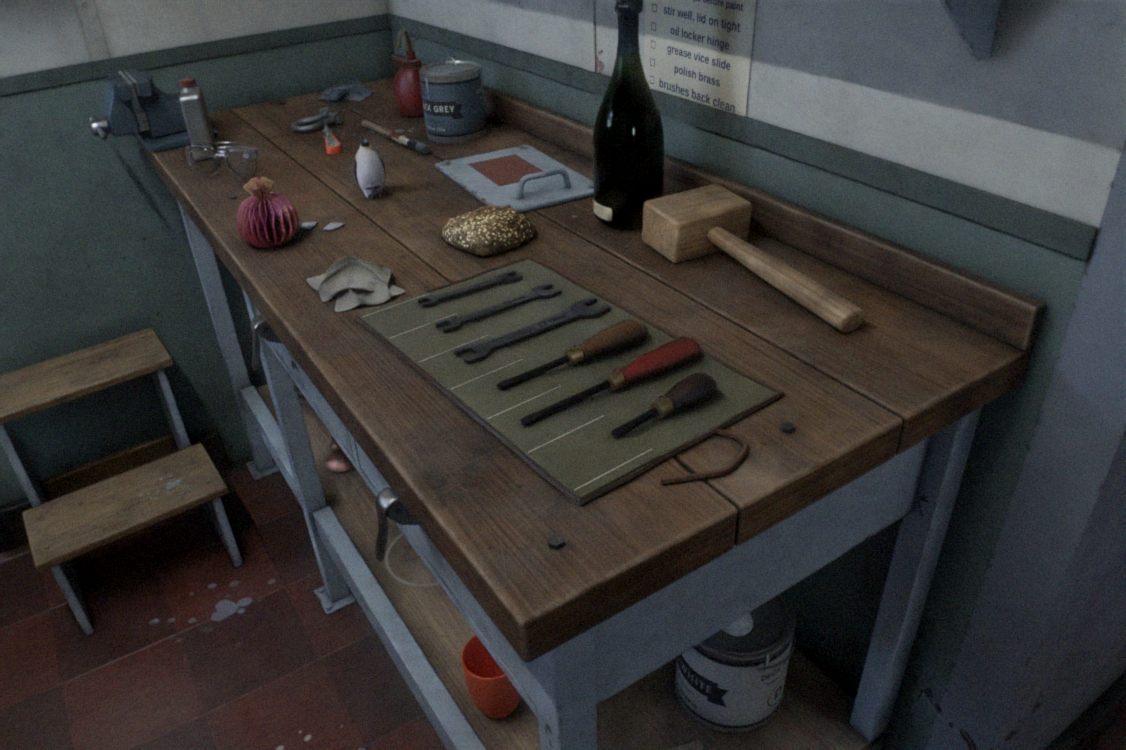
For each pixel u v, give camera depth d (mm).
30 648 1651
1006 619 956
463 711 1247
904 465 898
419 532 895
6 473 1842
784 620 1157
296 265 1052
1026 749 1178
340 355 858
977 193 812
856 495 866
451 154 1406
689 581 756
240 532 1926
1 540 1876
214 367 2014
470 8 1552
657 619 755
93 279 1771
